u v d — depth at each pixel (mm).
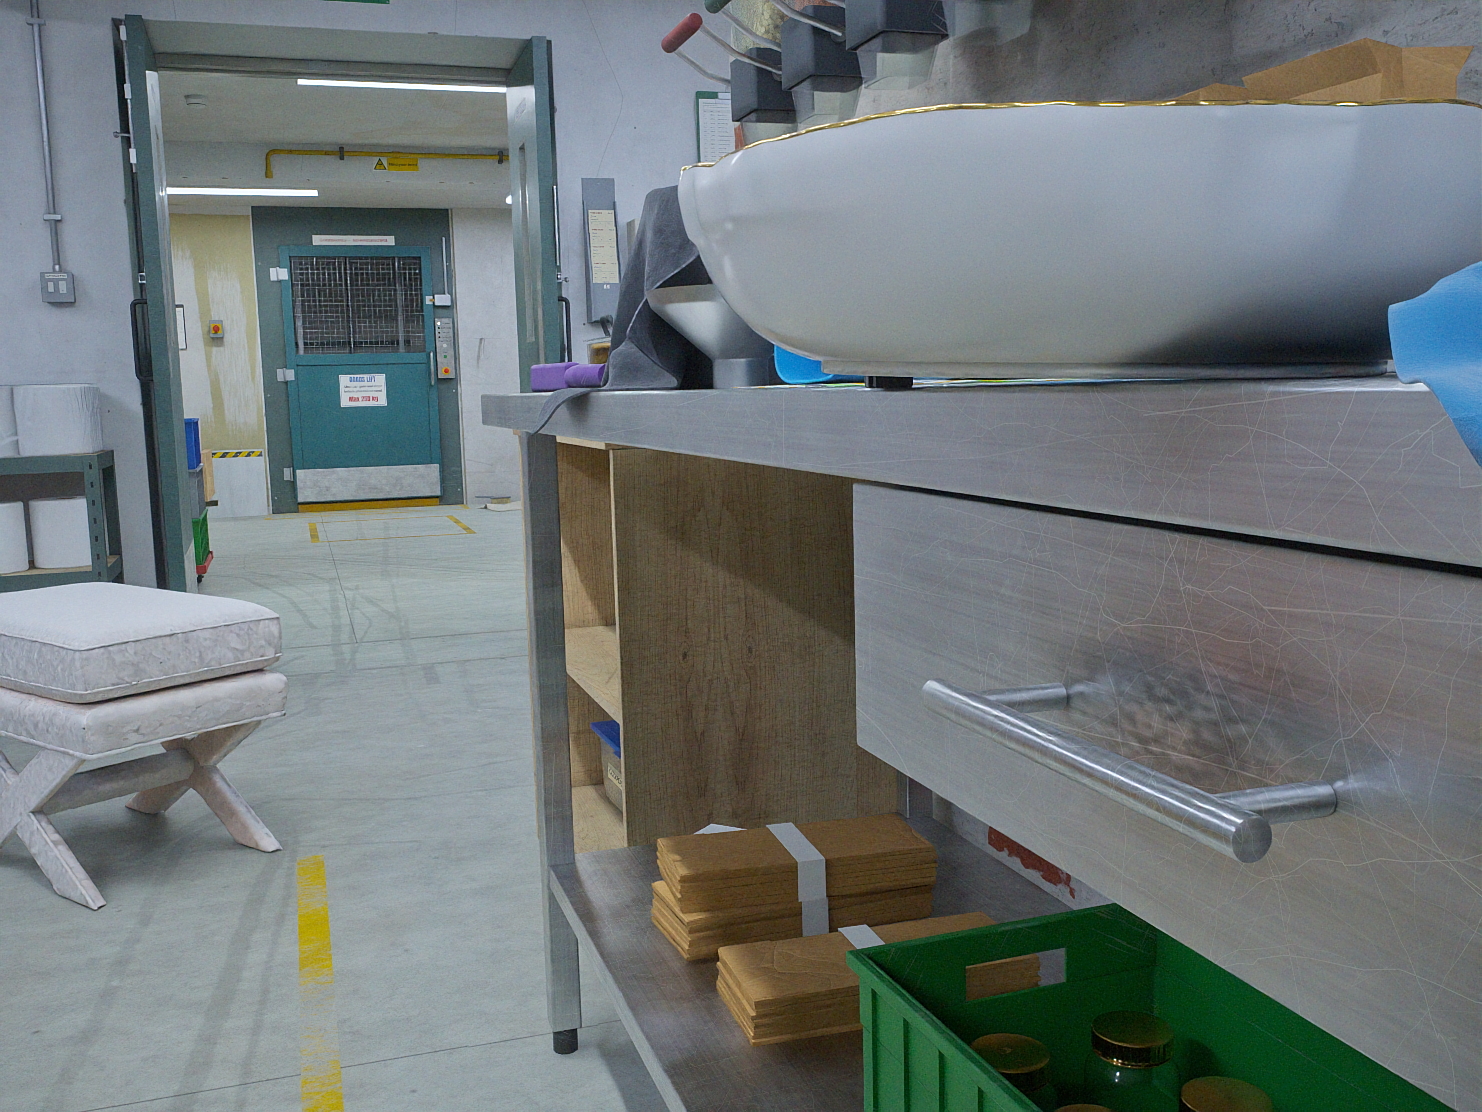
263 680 2587
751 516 1947
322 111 6888
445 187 8197
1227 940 396
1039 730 409
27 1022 1976
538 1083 1763
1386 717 332
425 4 4288
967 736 544
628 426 1004
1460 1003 316
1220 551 388
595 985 2048
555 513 1748
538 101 4233
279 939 2254
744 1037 1310
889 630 610
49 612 2497
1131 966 1176
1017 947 1133
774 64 1689
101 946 2245
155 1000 2037
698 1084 1224
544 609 1758
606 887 1714
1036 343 407
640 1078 1769
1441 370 283
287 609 5758
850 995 1316
